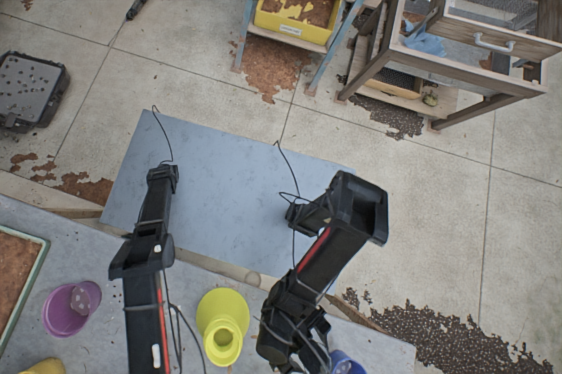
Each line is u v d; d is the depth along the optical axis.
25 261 0.806
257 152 0.884
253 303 0.791
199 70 1.933
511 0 1.280
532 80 1.255
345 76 1.934
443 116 1.718
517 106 1.890
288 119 1.847
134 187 0.851
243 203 0.842
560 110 1.886
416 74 1.458
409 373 0.752
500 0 1.277
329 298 1.249
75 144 1.785
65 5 2.062
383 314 1.550
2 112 1.713
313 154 1.787
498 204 1.717
